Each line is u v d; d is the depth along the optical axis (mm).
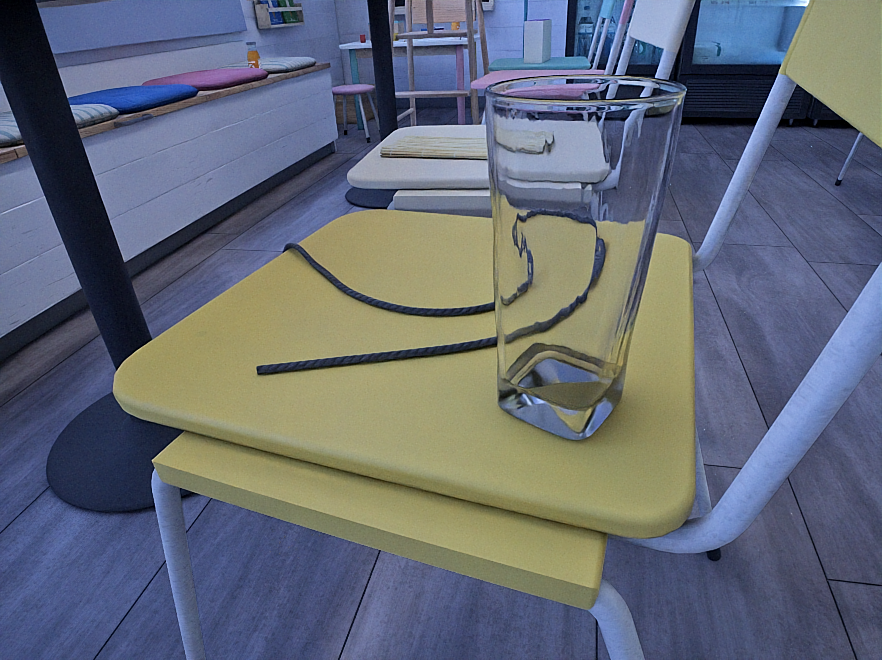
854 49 273
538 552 252
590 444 288
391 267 493
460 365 356
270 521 842
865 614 663
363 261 507
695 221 1859
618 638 249
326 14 3783
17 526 846
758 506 234
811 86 330
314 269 497
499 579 254
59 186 757
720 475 878
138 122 1596
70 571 772
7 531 838
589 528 258
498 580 255
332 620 698
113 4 1962
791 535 772
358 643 671
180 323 422
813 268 1512
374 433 303
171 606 722
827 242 1664
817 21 363
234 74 2058
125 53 2074
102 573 769
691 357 353
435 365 357
